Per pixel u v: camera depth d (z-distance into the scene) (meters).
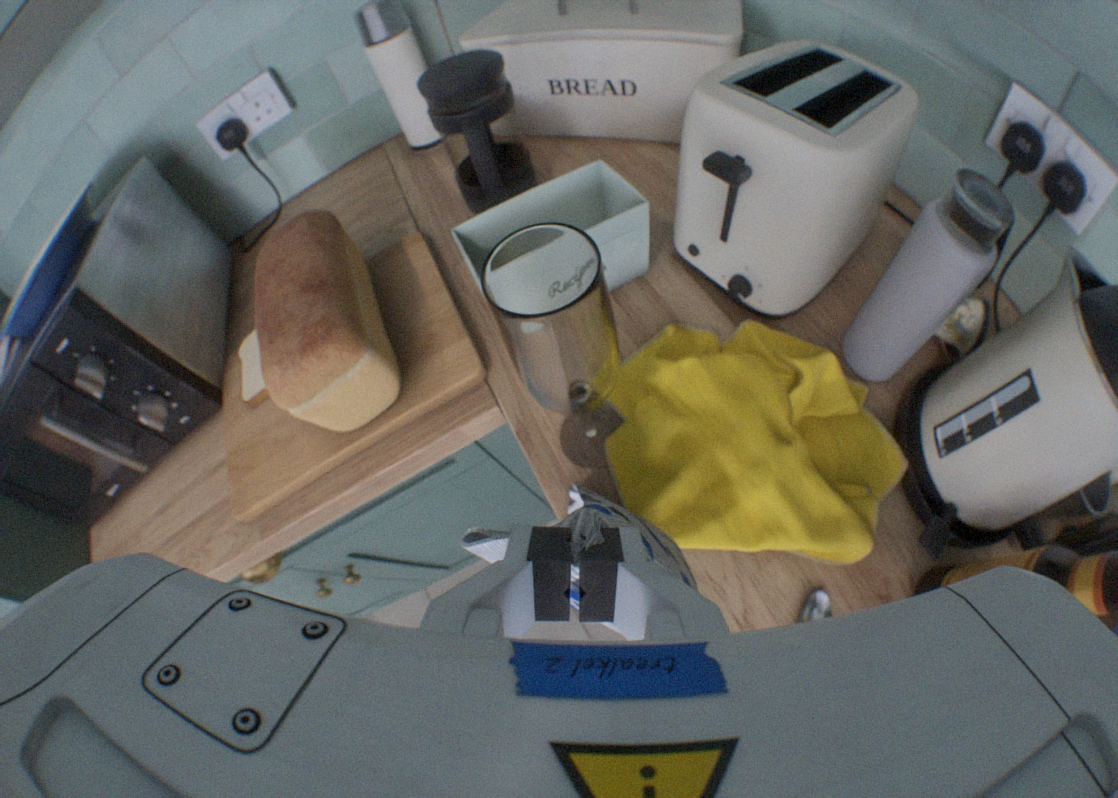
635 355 0.388
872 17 0.309
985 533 0.247
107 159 0.342
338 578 0.667
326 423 0.340
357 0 0.426
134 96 0.310
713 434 0.344
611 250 0.373
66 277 0.240
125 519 0.400
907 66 0.316
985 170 0.300
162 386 0.346
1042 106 0.171
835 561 0.282
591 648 0.050
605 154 0.531
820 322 0.376
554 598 0.087
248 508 0.357
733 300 0.391
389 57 0.448
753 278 0.346
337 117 0.573
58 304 0.212
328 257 0.331
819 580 0.280
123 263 0.298
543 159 0.545
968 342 0.301
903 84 0.261
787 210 0.268
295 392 0.290
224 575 0.369
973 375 0.226
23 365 0.201
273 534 0.362
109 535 0.392
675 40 0.382
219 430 0.433
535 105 0.524
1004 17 0.158
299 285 0.308
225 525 0.373
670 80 0.435
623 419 0.365
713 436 0.344
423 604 1.157
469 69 0.341
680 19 0.389
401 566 0.779
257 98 0.441
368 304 0.366
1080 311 0.121
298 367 0.282
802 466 0.292
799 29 0.420
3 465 0.200
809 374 0.316
